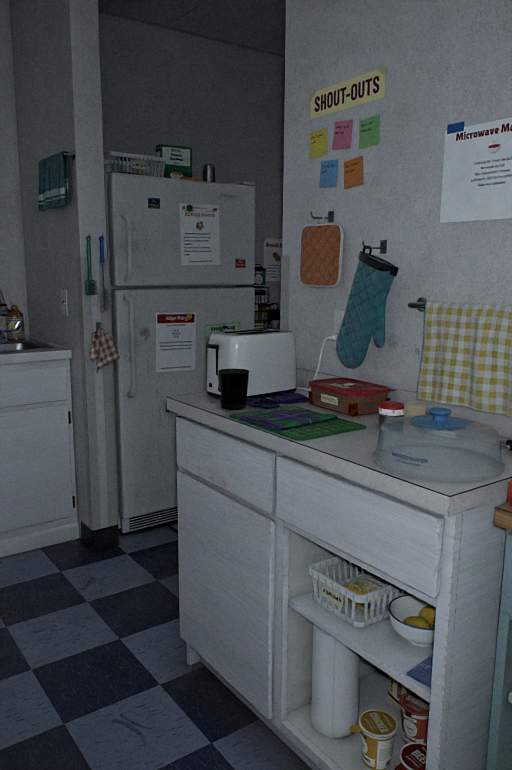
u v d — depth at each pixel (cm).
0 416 275.0
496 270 146.8
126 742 174.6
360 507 129.1
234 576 172.2
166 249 292.5
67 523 302.6
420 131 160.0
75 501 303.2
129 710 187.2
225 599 177.5
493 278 147.6
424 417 129.5
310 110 191.7
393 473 120.6
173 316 299.9
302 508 144.7
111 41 339.7
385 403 153.5
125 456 296.9
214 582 181.6
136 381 288.0
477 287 151.3
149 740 175.4
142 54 350.6
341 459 130.2
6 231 324.1
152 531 314.1
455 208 153.8
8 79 313.6
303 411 166.8
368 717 150.5
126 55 345.5
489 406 144.3
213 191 301.9
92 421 281.7
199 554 187.1
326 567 162.5
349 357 178.1
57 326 300.2
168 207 289.8
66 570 273.3
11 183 321.9
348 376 190.5
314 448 137.0
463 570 116.1
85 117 259.5
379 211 173.8
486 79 143.8
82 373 279.0
